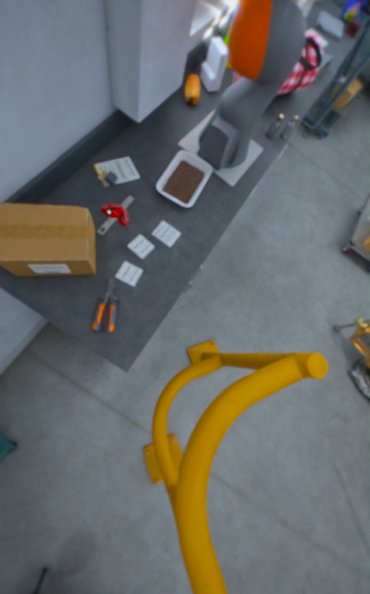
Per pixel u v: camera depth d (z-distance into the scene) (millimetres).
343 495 1663
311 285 2071
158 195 897
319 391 1827
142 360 1591
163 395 1198
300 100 1246
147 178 906
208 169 950
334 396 1845
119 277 780
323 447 1720
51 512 1282
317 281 2097
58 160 753
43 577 1171
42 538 1247
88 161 867
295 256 2113
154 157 939
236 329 1803
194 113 1049
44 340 1488
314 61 1066
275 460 1619
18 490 1275
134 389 1533
